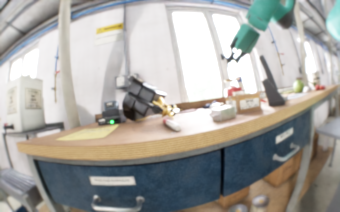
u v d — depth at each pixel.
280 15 0.251
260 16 0.265
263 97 0.775
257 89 1.098
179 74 1.022
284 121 0.260
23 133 0.382
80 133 0.340
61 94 0.886
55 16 0.901
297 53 1.139
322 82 1.269
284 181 0.530
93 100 0.912
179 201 0.234
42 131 0.466
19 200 0.171
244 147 0.252
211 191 0.241
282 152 0.264
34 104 0.518
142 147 0.207
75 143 0.216
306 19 0.995
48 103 0.867
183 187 0.236
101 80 0.925
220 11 1.100
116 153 0.203
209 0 0.989
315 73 0.564
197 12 1.086
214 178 0.243
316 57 1.283
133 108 0.490
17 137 0.782
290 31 1.141
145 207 0.226
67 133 0.362
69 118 0.658
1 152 0.687
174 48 1.031
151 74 0.959
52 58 0.887
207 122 0.301
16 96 0.388
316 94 0.283
